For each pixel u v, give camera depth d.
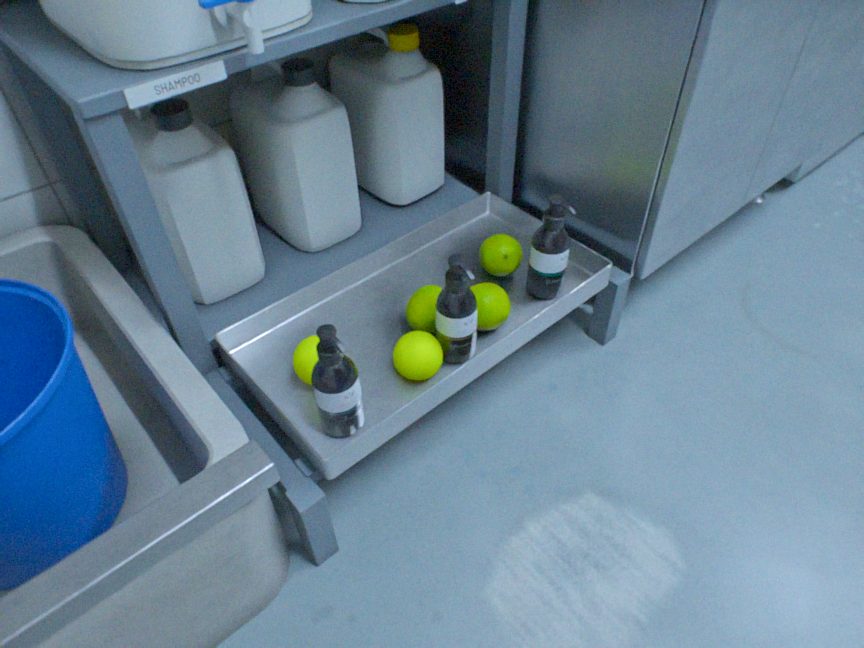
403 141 1.027
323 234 1.015
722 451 0.935
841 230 1.311
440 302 0.815
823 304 1.155
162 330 0.784
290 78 0.865
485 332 0.918
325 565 0.822
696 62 0.783
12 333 0.772
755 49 0.855
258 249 0.954
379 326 0.931
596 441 0.951
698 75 0.790
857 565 0.811
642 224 0.963
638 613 0.772
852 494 0.882
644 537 0.842
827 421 0.970
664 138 0.865
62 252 0.928
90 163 0.958
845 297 1.167
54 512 0.686
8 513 0.637
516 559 0.823
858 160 1.504
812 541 0.834
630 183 0.944
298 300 0.937
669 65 0.810
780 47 0.904
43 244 0.928
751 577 0.802
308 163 0.923
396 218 1.098
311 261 1.018
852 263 1.235
